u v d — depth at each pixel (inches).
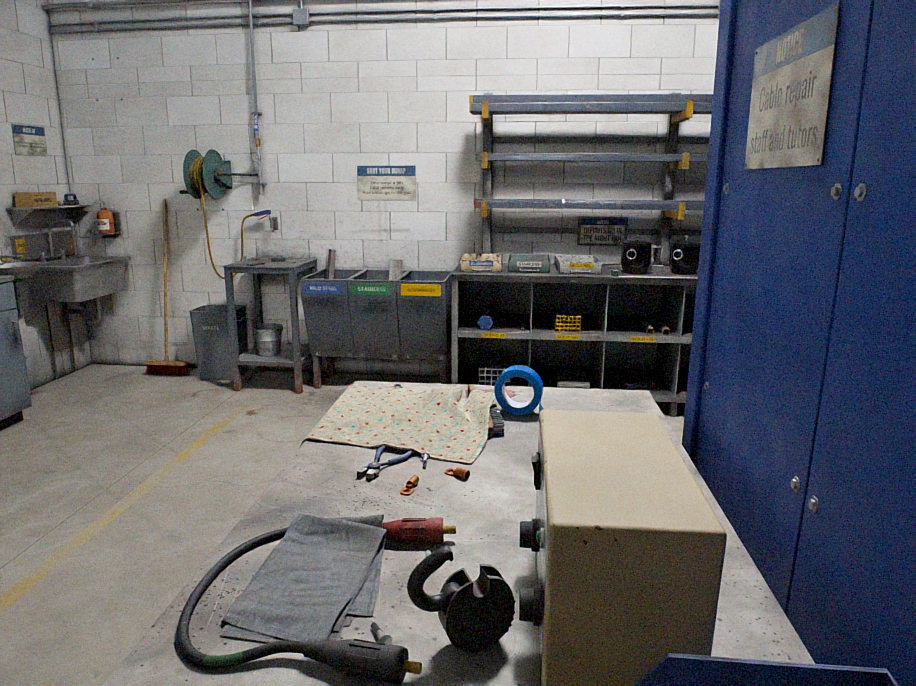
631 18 155.56
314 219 175.63
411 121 166.80
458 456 48.43
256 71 167.72
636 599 23.74
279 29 164.59
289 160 172.46
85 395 164.46
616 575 23.58
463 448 49.90
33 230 167.61
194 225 179.52
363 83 165.74
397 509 40.79
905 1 25.61
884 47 27.19
